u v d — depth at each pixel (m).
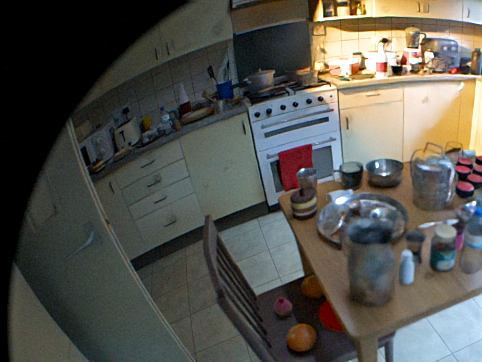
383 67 1.863
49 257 0.642
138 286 0.949
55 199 0.549
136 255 1.978
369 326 0.836
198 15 1.135
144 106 1.623
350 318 0.851
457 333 1.747
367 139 2.284
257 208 2.352
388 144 2.393
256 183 2.140
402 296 0.893
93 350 0.977
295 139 2.028
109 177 1.463
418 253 0.951
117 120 1.553
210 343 1.715
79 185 0.589
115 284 0.884
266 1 1.336
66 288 0.753
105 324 0.950
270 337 1.180
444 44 2.056
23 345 0.473
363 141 2.284
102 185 1.464
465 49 2.430
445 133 2.519
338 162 2.323
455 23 2.158
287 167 2.096
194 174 1.839
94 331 0.933
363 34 2.020
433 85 2.121
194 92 1.791
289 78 1.930
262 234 2.272
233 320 0.814
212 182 1.956
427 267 0.958
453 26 2.182
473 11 1.839
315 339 1.137
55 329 0.669
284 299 1.209
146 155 1.538
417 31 1.942
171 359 1.253
